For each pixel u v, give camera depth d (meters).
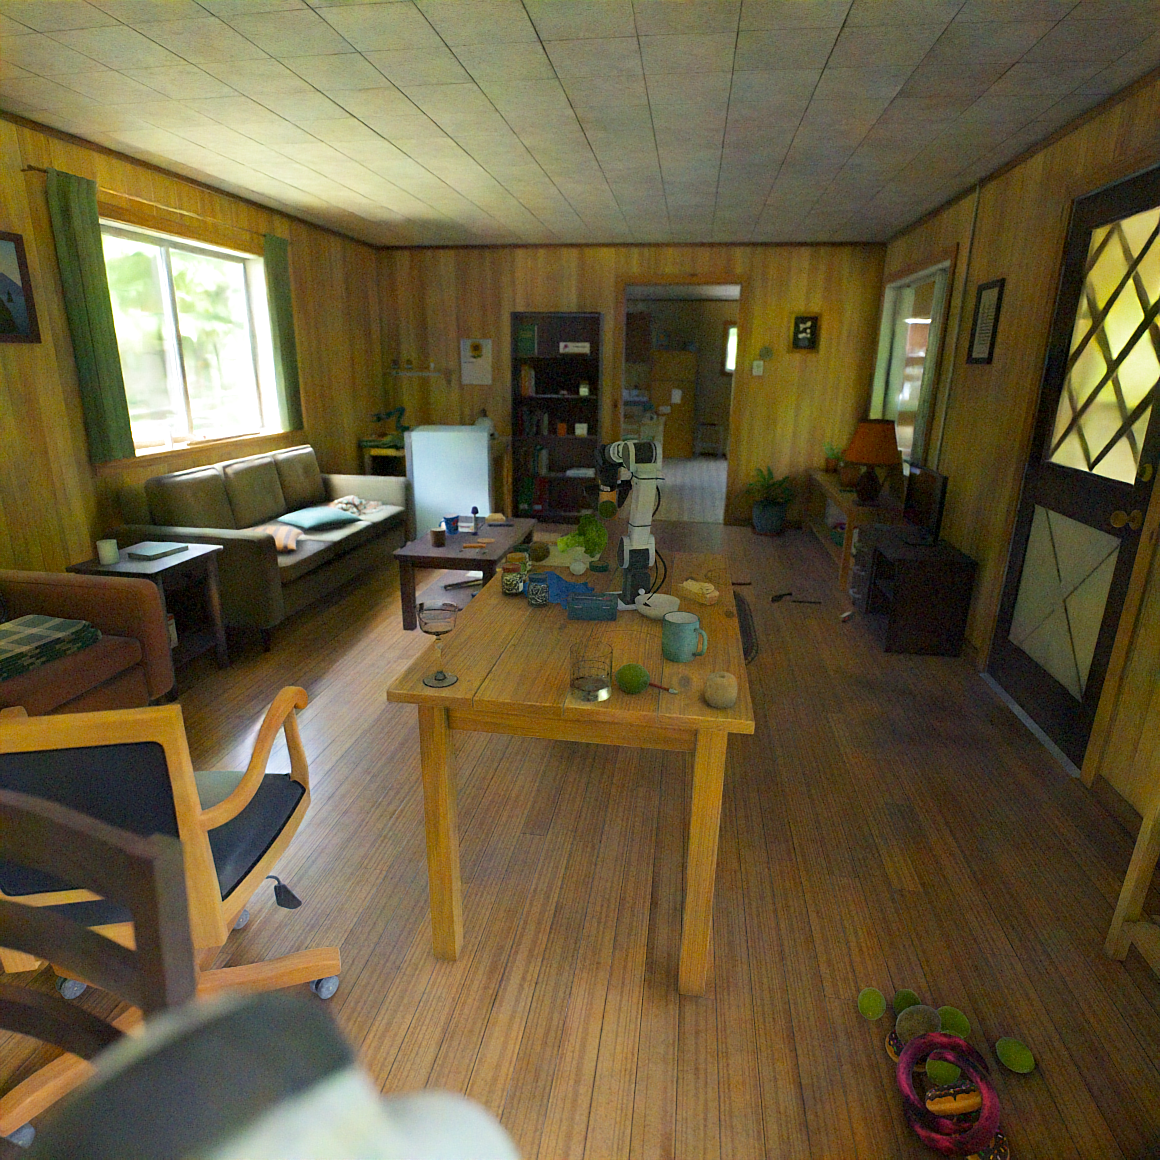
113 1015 1.525
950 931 1.797
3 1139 0.850
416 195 4.253
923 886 1.955
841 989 1.626
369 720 2.830
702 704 1.396
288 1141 0.197
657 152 3.332
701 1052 1.470
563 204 4.449
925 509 3.627
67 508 3.231
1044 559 2.877
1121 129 2.445
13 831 0.717
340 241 5.557
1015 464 3.118
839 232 5.195
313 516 4.084
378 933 1.770
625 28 2.088
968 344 3.713
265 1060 0.208
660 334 10.690
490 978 1.645
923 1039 1.399
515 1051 1.468
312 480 4.791
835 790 2.403
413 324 6.308
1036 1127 1.320
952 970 1.677
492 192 4.157
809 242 5.609
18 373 2.945
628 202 4.367
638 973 1.664
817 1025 1.534
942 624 3.494
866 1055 1.465
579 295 6.016
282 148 3.315
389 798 2.324
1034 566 2.957
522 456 6.227
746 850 2.099
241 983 1.500
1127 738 2.246
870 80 2.429
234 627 3.790
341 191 4.164
